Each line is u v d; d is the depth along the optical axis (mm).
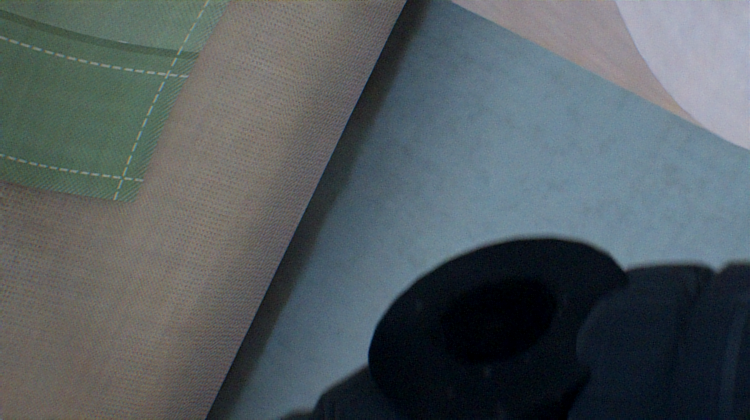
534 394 80
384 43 477
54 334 432
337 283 482
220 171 449
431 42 483
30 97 397
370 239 478
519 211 446
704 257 405
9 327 422
